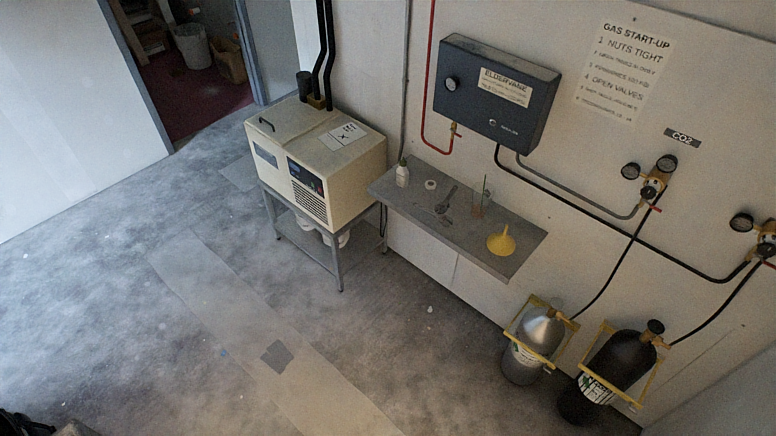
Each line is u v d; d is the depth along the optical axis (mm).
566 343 1996
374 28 1892
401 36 1813
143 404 2232
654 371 1768
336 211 2180
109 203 3188
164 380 2317
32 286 2701
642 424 2162
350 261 2638
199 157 3545
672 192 1378
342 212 2228
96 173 3182
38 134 2768
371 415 2210
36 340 2460
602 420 2203
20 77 2545
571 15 1286
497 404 2253
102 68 2856
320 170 2011
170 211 3141
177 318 2565
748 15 1028
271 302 2646
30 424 2014
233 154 3574
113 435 2130
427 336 2506
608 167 1482
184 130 3783
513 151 1725
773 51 1018
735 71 1090
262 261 2851
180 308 2610
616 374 1727
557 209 1738
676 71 1181
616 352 1687
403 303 2651
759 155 1157
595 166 1514
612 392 1825
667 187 1380
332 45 2092
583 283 1896
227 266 2821
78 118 2900
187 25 4388
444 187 2047
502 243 1767
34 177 2878
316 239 2750
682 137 1265
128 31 4297
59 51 2627
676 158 1282
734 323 1484
